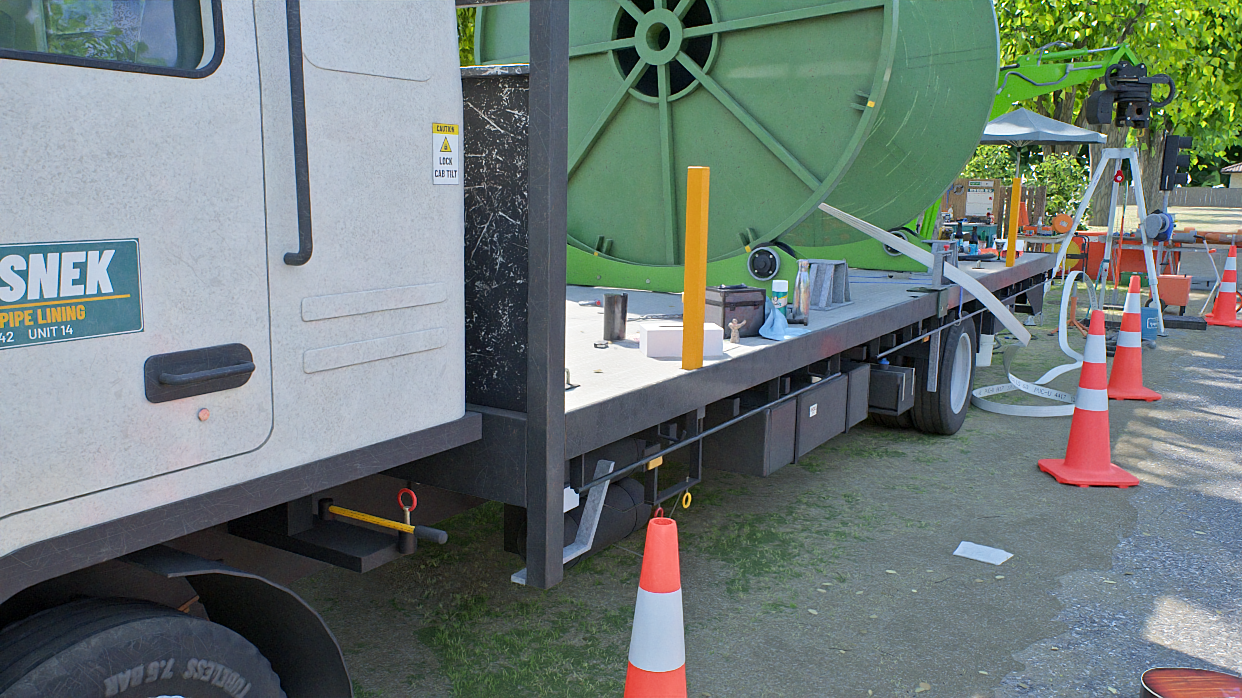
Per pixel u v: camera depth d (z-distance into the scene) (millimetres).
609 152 5384
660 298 5022
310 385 1956
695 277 3127
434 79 2164
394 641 3472
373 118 2023
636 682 1992
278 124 1831
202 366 1741
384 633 3531
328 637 2120
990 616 3765
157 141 1635
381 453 2128
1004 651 3486
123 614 1855
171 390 1696
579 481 2643
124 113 1584
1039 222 15415
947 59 6388
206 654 1915
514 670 3258
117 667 1762
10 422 1486
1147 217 10830
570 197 5551
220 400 1786
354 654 3375
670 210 5178
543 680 3220
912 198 6611
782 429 4191
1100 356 5479
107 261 1583
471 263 2588
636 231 5361
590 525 2817
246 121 1773
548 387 2445
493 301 2566
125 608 1893
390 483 3145
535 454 2489
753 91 4918
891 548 4437
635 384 2945
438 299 2233
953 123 6418
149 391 1662
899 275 6226
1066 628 3680
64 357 1543
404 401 2182
